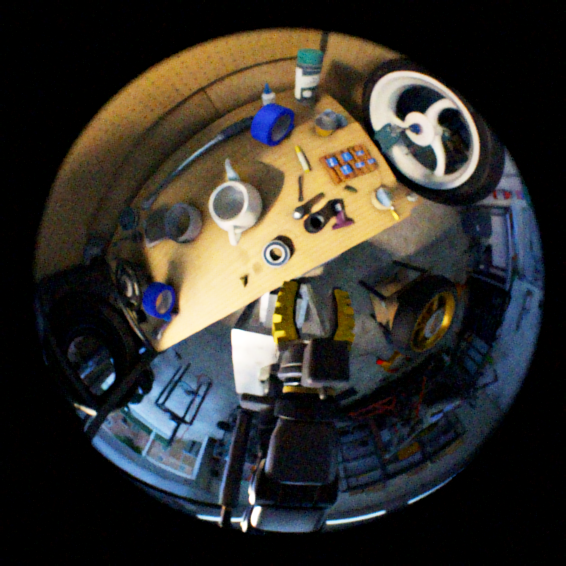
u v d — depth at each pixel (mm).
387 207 318
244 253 386
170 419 950
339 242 375
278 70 123
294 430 58
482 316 956
